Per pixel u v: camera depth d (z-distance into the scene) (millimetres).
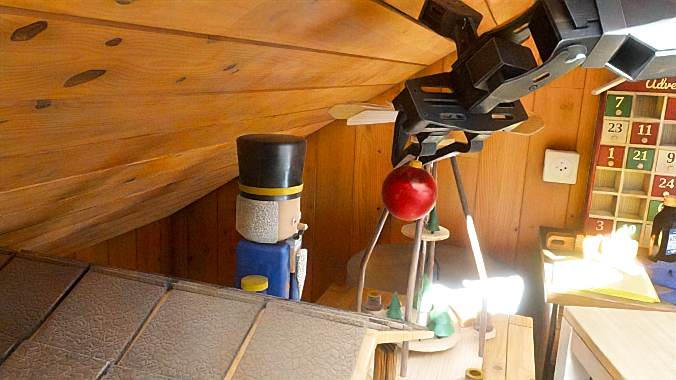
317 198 1535
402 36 797
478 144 538
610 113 1170
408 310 676
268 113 845
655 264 1085
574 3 405
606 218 1212
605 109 1172
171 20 341
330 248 1551
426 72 1366
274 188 507
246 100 675
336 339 213
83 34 302
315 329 218
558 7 407
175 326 228
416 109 451
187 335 224
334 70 783
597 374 671
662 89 1132
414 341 730
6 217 625
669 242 1082
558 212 1323
